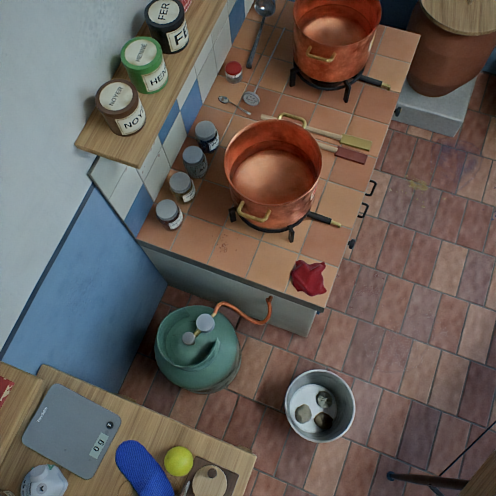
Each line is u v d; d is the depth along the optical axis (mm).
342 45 1547
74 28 1029
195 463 1248
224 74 1890
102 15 1105
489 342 2086
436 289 2174
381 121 1783
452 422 1989
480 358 2066
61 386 1333
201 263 1647
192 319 1733
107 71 1199
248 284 1662
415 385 2044
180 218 1633
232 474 1235
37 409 1316
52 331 1379
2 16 841
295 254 1631
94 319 1619
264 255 1636
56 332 1403
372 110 1800
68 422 1300
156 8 1168
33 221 1122
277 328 2154
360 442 1983
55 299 1335
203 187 1732
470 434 1971
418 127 2451
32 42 929
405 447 1968
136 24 1251
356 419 2013
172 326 1742
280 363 2104
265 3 1958
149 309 2122
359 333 2128
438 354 2081
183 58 1228
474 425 1981
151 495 1225
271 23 1960
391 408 2019
